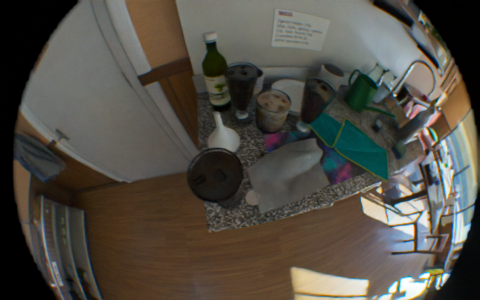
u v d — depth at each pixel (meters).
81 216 0.956
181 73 0.433
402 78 0.389
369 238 1.043
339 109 0.499
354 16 0.215
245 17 0.277
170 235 1.110
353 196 1.234
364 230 1.085
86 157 0.664
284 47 0.393
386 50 0.309
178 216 1.181
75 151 0.543
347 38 0.323
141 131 0.689
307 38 0.352
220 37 0.331
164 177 1.320
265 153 0.420
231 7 0.238
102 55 0.227
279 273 0.992
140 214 1.166
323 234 1.111
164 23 0.245
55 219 0.577
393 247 0.936
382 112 0.352
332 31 0.309
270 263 1.032
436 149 0.650
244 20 0.286
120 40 0.214
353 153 0.417
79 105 0.329
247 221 0.349
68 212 0.921
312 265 1.003
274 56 0.429
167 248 1.060
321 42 0.362
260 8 0.249
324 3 0.204
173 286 0.908
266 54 0.418
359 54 0.385
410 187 1.219
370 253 0.971
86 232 0.960
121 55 0.270
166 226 1.140
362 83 0.386
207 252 1.068
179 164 1.192
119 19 0.141
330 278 0.927
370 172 0.392
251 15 0.271
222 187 0.200
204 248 1.081
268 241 1.110
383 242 0.993
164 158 1.037
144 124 0.649
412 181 1.238
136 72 0.364
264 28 0.319
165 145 0.884
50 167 0.325
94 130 0.516
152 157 0.978
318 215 1.182
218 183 0.202
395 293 0.574
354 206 1.194
